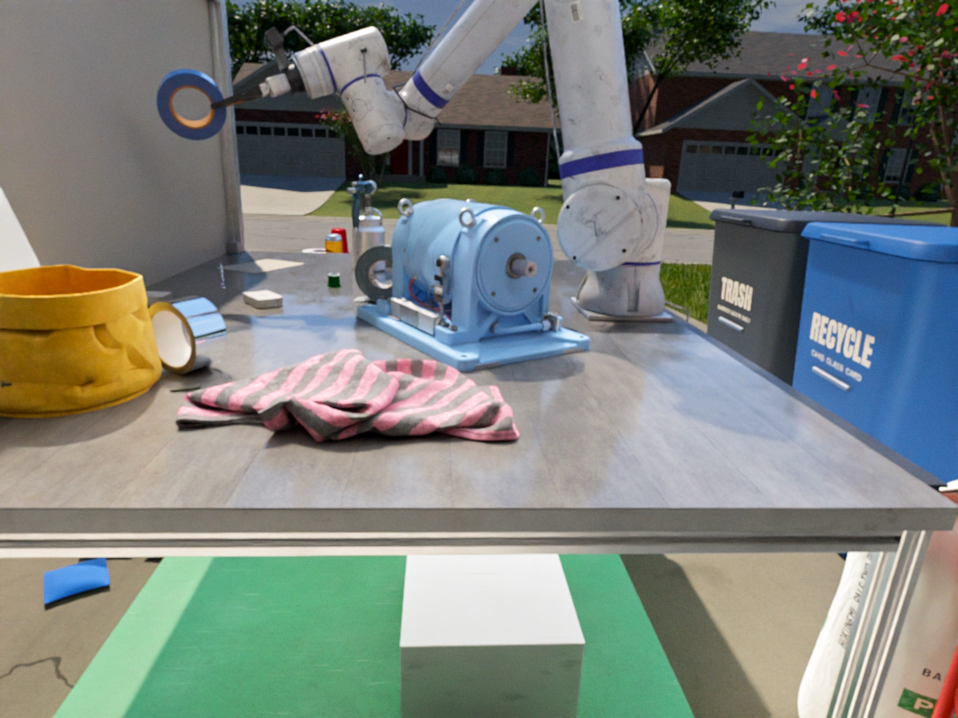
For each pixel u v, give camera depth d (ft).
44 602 5.272
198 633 4.079
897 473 2.179
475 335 3.304
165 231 5.076
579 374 3.105
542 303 3.522
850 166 20.153
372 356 3.262
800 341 7.093
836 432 2.514
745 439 2.412
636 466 2.154
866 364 5.906
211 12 5.944
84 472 1.968
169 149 5.126
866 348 5.901
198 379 2.826
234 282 5.049
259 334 3.587
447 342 3.237
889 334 5.571
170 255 5.179
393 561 4.896
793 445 2.375
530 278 3.379
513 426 2.319
